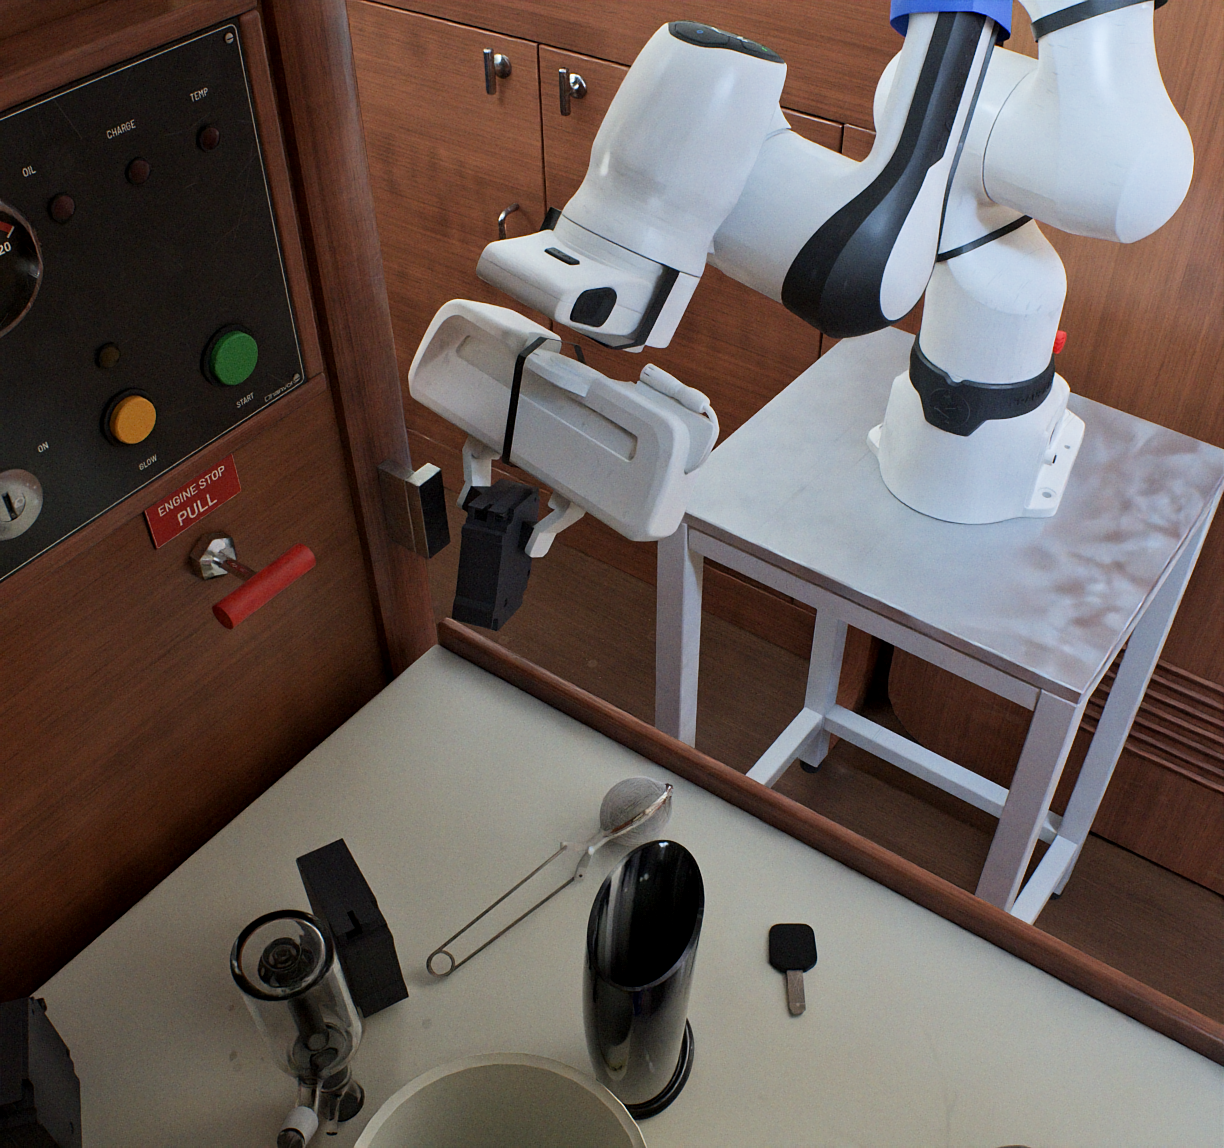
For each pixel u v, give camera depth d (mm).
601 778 804
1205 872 1704
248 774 830
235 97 559
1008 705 1747
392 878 752
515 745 824
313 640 829
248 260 605
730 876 752
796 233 748
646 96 702
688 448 743
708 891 744
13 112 477
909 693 1850
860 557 1126
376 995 674
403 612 877
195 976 705
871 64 1404
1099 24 872
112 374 567
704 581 2089
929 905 733
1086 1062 664
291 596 794
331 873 660
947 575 1109
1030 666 1031
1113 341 1349
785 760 1738
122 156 525
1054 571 1111
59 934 742
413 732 832
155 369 586
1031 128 918
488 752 820
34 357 531
